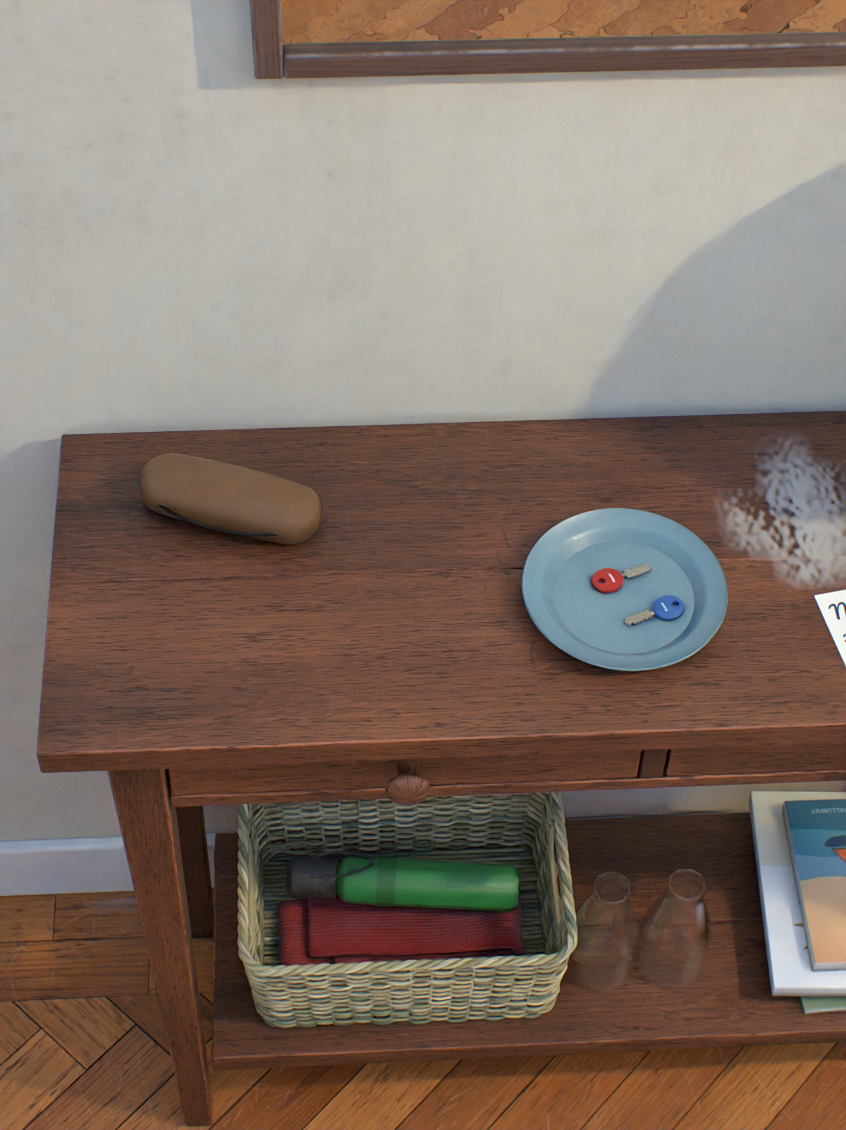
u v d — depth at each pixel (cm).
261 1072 223.8
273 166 155.8
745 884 219.2
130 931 234.7
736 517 170.7
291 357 172.1
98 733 155.8
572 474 173.5
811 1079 224.3
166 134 152.8
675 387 177.7
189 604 163.9
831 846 214.7
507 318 170.0
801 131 156.0
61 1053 224.9
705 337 173.1
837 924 208.8
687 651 159.5
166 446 174.9
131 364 171.7
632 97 152.5
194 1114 216.9
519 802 215.4
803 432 177.1
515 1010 207.0
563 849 204.4
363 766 164.5
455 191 158.8
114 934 234.4
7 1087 222.3
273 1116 220.6
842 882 212.0
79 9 143.6
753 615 164.1
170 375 173.0
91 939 234.0
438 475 173.2
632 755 165.4
